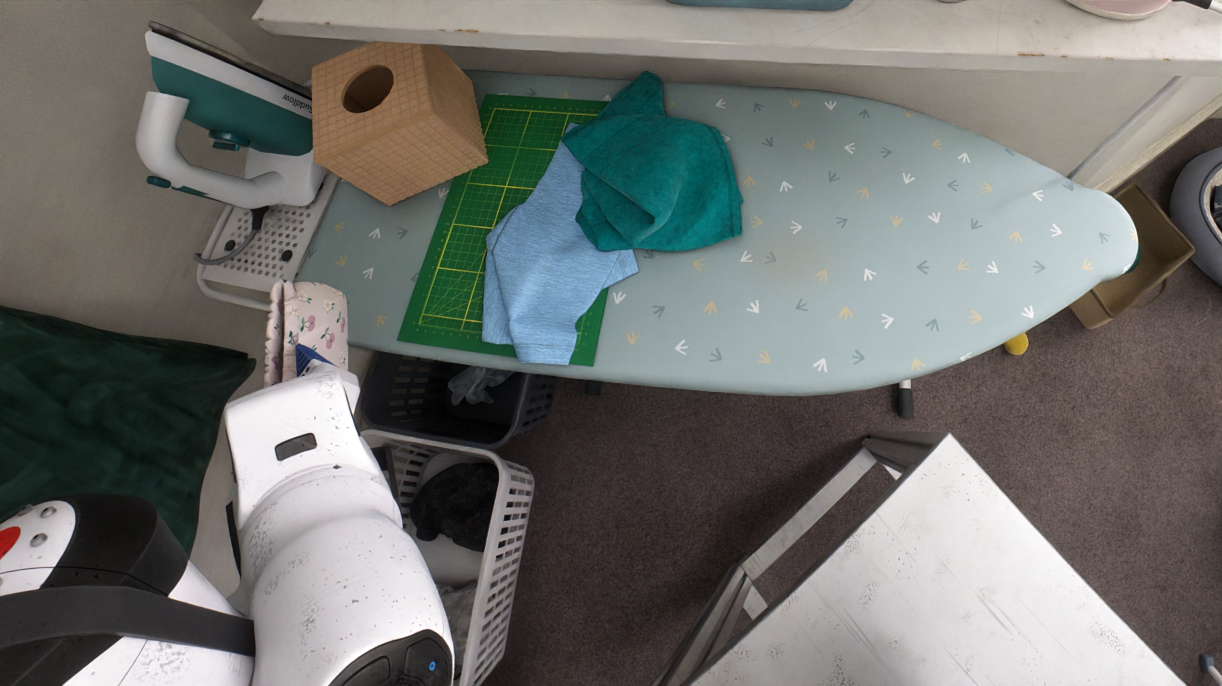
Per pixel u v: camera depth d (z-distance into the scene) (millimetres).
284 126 653
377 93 702
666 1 421
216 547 709
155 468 584
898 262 645
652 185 652
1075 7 418
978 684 411
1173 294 1392
